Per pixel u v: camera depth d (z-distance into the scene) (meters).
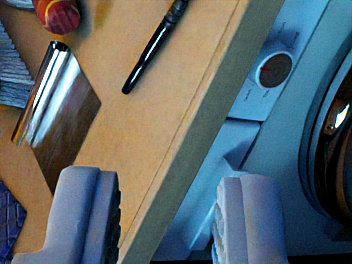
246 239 0.109
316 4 0.675
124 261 0.718
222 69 0.591
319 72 0.750
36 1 0.776
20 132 0.887
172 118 0.644
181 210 0.812
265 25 0.575
